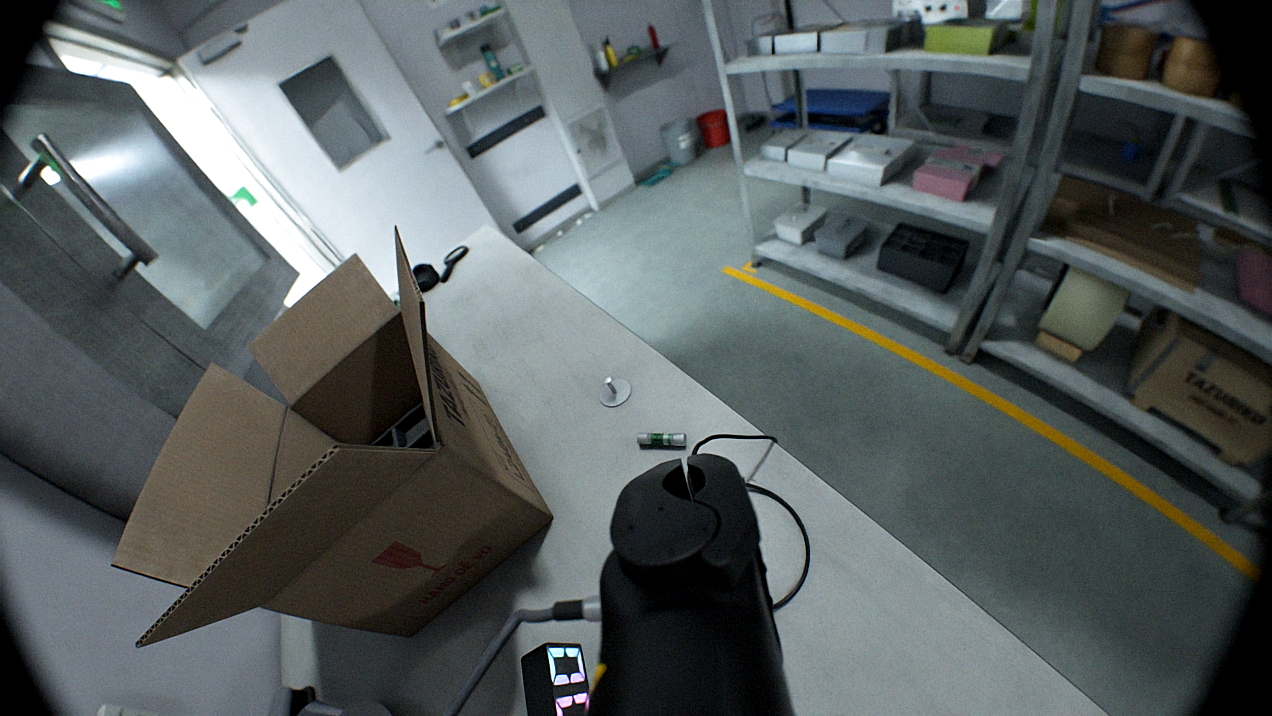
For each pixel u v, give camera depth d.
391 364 0.471
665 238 2.200
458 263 0.968
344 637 0.344
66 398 0.192
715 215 2.184
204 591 0.128
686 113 2.918
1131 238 0.515
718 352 1.471
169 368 0.297
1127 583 0.487
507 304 0.702
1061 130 0.474
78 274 0.210
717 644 0.089
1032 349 0.858
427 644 0.315
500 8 1.672
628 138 2.763
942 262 1.081
